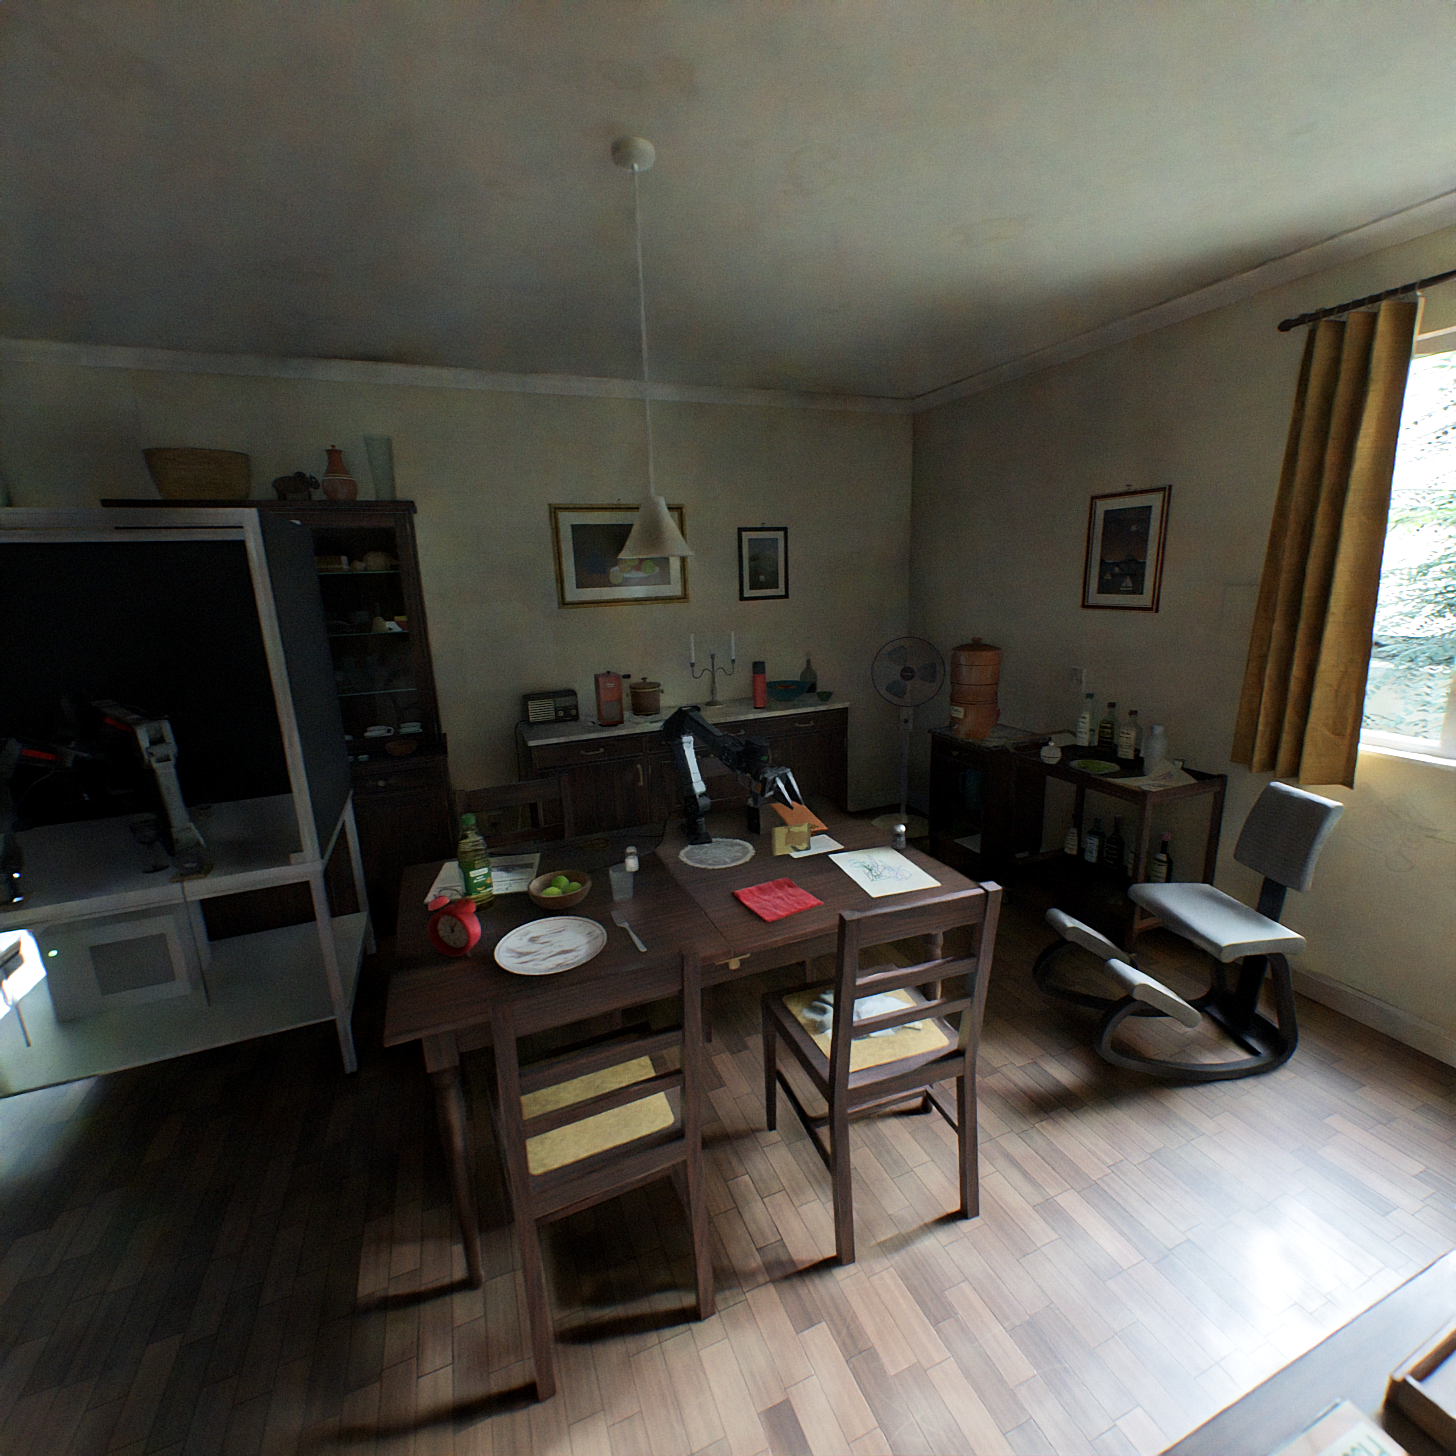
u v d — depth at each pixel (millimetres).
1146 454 2929
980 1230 1733
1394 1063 2246
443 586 3466
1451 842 2171
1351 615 2267
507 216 1897
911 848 2173
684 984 1349
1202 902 2290
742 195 1833
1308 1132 1992
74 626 2499
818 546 4209
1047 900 3382
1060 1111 2095
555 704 3618
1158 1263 1640
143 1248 1770
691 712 2237
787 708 3840
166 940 2406
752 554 4048
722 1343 1502
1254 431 2542
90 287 2258
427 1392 1434
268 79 1358
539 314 2613
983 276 2413
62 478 2850
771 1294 1599
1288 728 2431
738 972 1717
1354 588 2249
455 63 1331
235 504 2801
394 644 3411
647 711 3763
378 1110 2197
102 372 2832
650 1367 1463
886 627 4510
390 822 3149
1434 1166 1872
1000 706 3882
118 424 2882
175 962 2430
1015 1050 2360
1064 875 3194
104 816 2644
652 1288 1622
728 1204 1828
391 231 1958
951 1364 1449
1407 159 1791
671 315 2671
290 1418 1399
